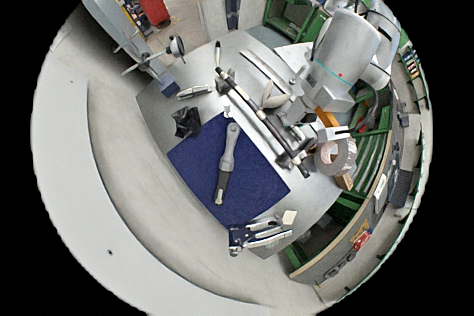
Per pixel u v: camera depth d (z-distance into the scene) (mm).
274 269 307
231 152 302
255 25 1516
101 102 217
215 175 323
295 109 254
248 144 335
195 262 158
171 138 343
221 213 304
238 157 330
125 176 196
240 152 332
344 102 141
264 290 139
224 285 124
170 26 1586
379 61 76
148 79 915
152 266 72
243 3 969
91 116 161
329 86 146
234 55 388
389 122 422
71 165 58
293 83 359
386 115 488
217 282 127
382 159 367
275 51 521
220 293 91
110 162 173
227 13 1017
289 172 326
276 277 243
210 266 172
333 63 118
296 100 246
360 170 533
